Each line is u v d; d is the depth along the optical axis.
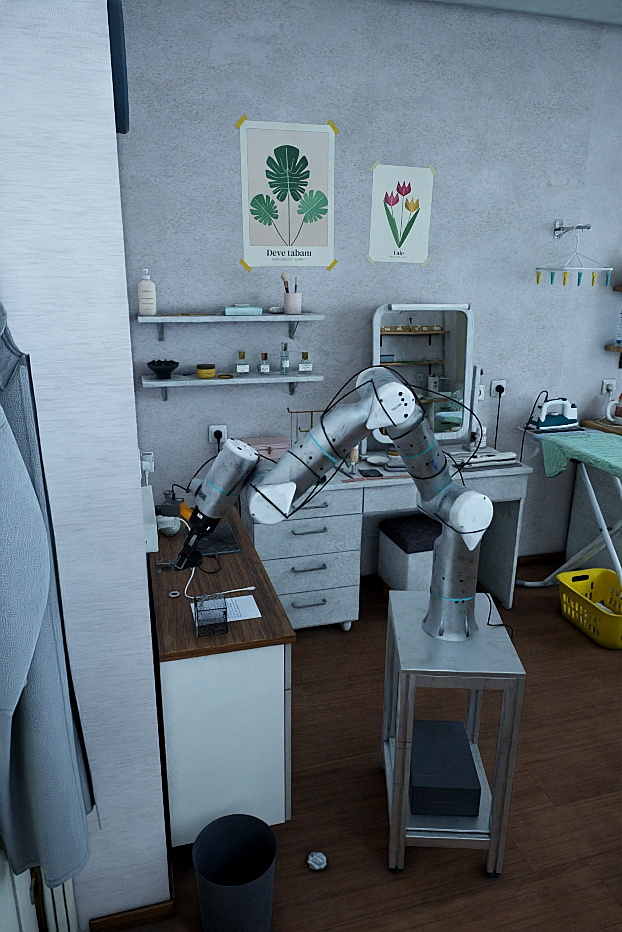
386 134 2.908
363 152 2.903
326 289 3.033
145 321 2.671
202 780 1.754
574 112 3.121
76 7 1.116
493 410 3.468
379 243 3.039
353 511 2.870
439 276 3.169
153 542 1.723
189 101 2.655
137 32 2.538
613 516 3.451
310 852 1.929
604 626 2.941
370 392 1.545
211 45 2.620
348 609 3.009
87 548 1.392
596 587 3.332
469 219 3.128
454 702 2.601
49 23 1.112
